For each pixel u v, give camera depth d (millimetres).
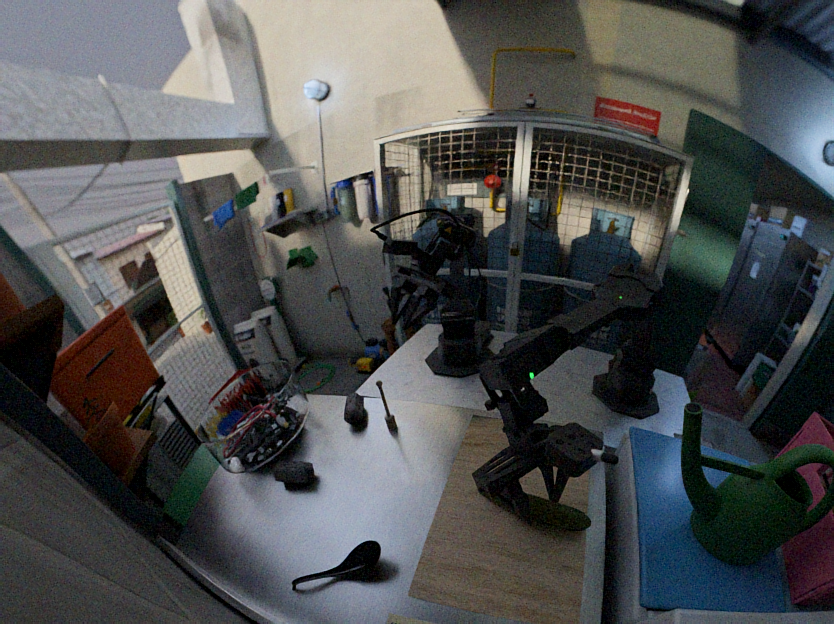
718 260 943
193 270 717
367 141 600
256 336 1436
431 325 945
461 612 355
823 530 283
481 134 587
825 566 264
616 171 748
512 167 812
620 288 374
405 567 383
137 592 78
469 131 538
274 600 332
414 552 396
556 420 671
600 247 948
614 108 378
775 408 1573
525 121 420
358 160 716
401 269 419
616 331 1341
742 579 351
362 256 1359
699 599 336
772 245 1247
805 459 218
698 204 705
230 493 425
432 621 345
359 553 373
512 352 281
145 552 180
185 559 287
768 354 2171
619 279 374
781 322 1707
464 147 727
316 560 375
